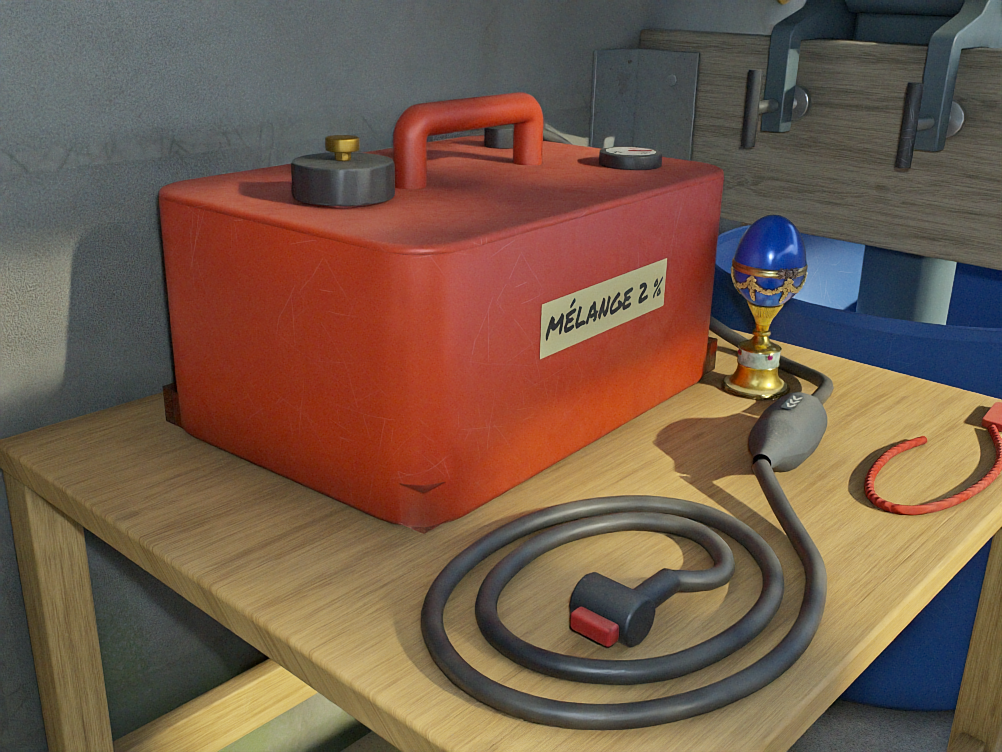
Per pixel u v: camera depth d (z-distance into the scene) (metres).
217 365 0.668
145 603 0.845
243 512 0.619
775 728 0.450
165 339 0.796
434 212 0.618
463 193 0.674
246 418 0.664
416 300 0.553
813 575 0.547
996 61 0.905
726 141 1.100
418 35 0.906
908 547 0.597
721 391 0.817
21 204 0.689
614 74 1.119
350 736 1.080
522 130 0.771
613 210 0.664
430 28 0.914
